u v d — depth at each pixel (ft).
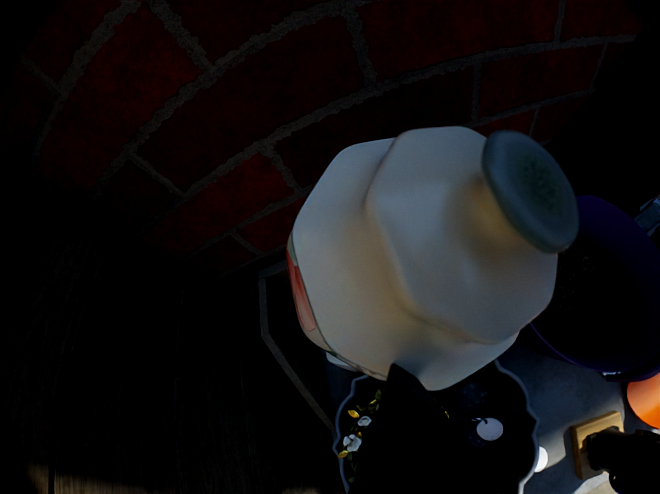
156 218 0.674
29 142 0.265
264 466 0.795
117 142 0.411
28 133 0.249
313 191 0.238
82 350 0.387
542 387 0.740
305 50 0.397
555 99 0.571
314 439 1.272
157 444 0.458
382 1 0.323
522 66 0.467
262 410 1.007
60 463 0.189
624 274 0.609
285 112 0.521
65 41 0.171
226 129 0.512
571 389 0.667
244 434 0.827
